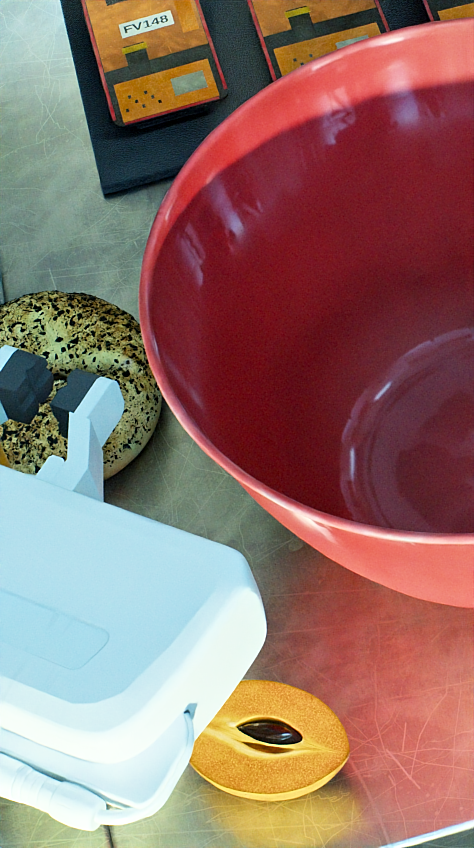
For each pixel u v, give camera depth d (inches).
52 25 46.71
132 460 38.70
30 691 22.32
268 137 36.51
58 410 25.34
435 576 31.69
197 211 35.44
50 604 23.04
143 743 22.31
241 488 38.10
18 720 22.27
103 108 44.46
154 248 34.04
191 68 43.99
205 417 34.05
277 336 37.49
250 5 45.10
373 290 38.97
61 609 22.99
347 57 36.69
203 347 35.32
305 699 34.03
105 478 38.18
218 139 35.59
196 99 43.37
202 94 43.45
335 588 36.56
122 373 38.17
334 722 33.72
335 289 38.49
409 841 33.35
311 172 37.46
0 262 42.21
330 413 38.23
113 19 45.23
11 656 22.63
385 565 31.73
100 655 22.56
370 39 36.73
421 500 37.37
